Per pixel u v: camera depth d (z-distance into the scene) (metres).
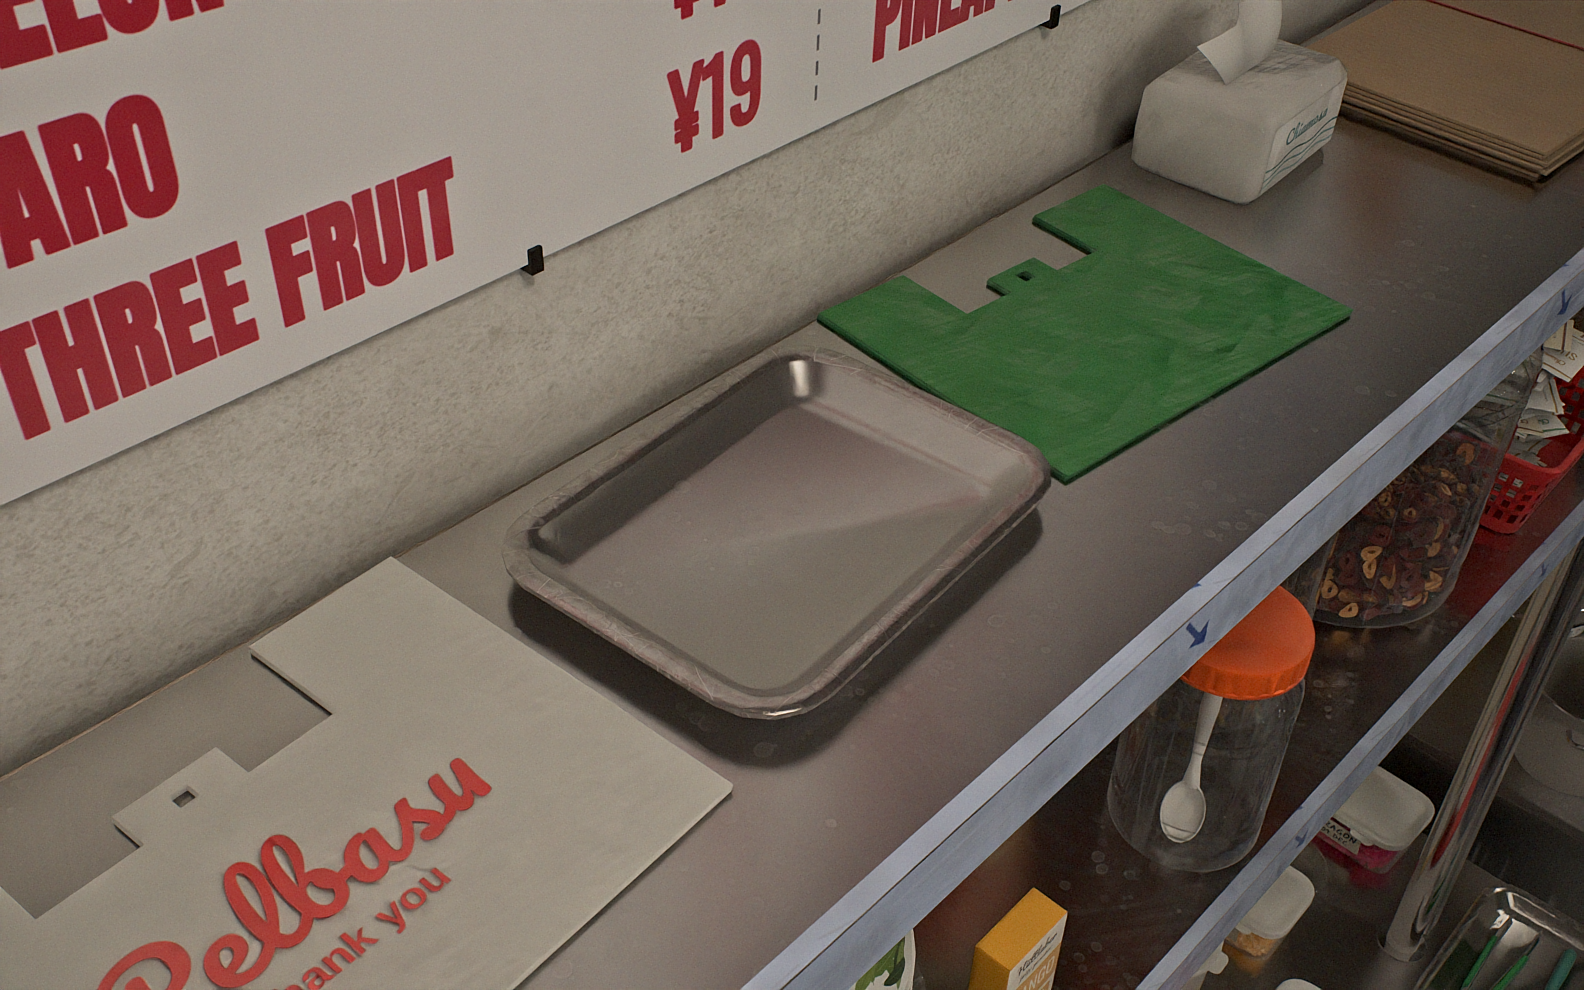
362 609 0.760
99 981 0.606
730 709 0.701
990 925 1.134
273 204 0.660
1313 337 0.977
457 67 0.697
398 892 0.639
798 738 0.714
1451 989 2.058
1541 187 1.132
